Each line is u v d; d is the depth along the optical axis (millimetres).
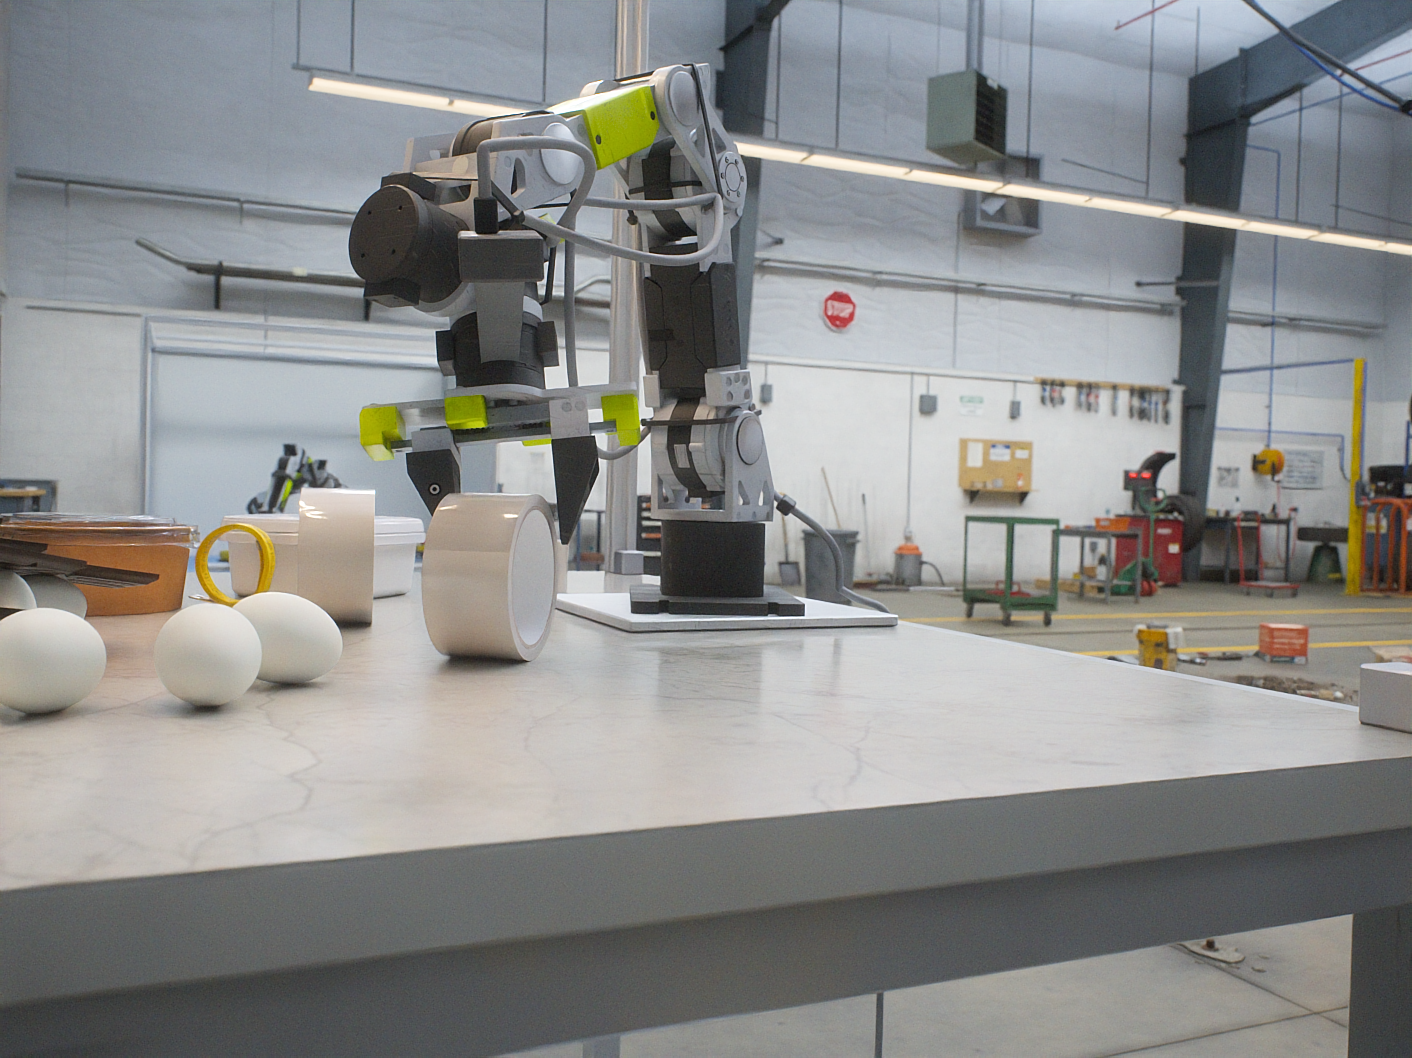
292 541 1009
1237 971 2704
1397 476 17672
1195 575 16611
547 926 343
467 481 5145
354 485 5445
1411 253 16610
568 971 356
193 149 11824
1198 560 16598
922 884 394
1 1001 289
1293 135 17600
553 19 13211
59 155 11386
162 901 302
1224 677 7386
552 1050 2238
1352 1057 539
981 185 13635
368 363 5454
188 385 5171
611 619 881
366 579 821
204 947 306
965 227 15356
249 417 5268
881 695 605
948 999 2512
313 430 5371
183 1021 314
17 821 345
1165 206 14592
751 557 951
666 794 395
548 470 13181
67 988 294
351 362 5426
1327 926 3011
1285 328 17680
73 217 11428
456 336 749
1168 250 16756
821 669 691
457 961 343
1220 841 446
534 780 409
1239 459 17212
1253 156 17341
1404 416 18069
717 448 940
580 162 778
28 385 11186
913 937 405
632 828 354
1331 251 18031
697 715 537
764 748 470
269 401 5298
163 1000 312
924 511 15125
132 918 300
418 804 374
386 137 12530
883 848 387
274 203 11943
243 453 5263
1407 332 18188
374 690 581
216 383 5214
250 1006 321
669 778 417
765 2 13067
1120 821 427
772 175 14329
